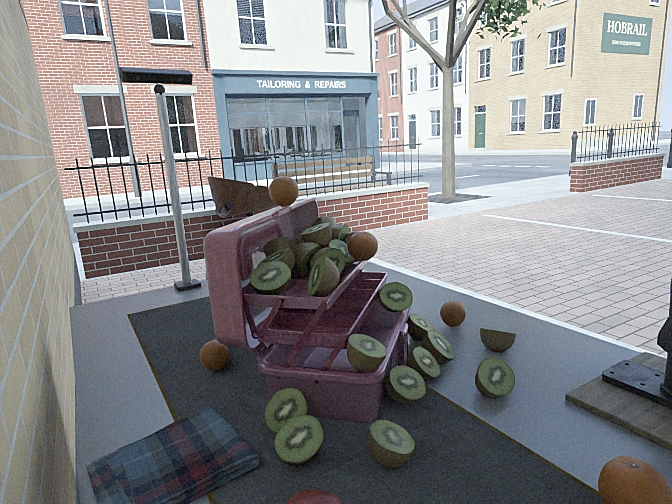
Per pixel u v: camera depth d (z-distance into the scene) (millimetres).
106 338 935
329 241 747
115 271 4327
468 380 693
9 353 689
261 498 486
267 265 652
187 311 1059
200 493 494
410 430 583
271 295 608
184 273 1232
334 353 595
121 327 989
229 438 566
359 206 5573
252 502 481
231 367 777
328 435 583
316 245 707
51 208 2218
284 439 528
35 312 1033
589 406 599
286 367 613
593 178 7863
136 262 4406
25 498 622
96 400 702
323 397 605
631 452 523
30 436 728
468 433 570
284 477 514
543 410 609
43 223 1646
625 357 735
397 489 487
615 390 627
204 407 641
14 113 1400
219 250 592
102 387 740
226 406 662
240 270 684
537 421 587
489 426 581
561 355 753
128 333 954
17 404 678
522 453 530
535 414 602
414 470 513
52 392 1063
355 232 801
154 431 615
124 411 667
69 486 1056
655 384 618
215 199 4209
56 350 1298
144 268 4452
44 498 748
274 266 651
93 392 726
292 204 776
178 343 887
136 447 570
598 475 492
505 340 755
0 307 687
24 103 1843
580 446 538
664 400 586
